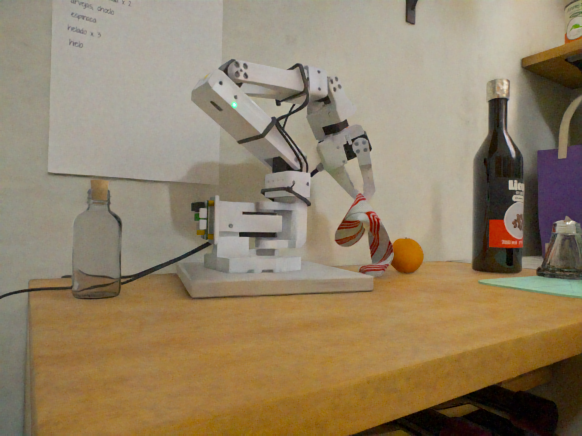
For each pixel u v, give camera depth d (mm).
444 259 866
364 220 539
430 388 204
